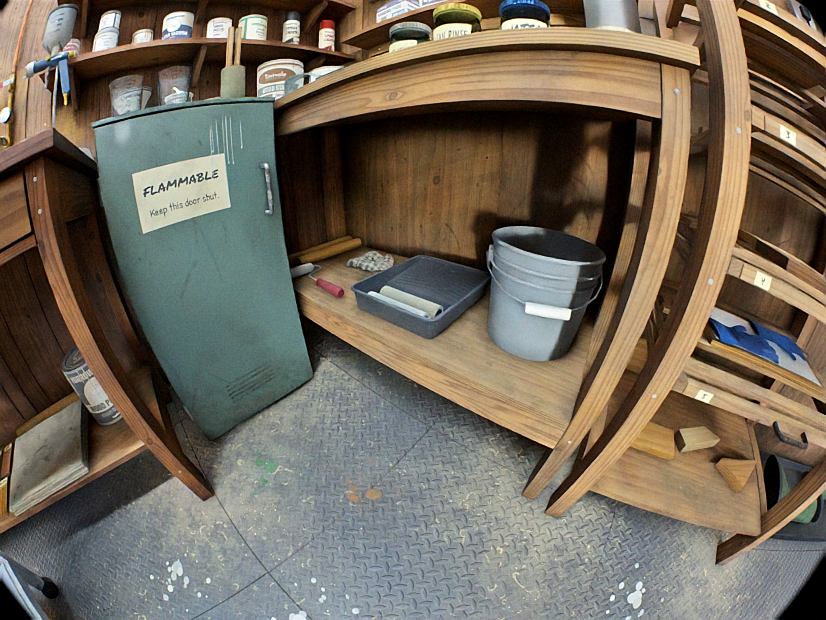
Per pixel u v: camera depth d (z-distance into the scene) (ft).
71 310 0.731
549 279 1.525
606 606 0.751
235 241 1.962
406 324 2.176
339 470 2.096
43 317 1.229
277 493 1.819
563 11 1.341
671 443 1.338
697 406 1.603
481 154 2.613
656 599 0.587
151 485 1.517
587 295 1.593
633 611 0.603
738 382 0.648
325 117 1.677
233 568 1.134
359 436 2.439
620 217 1.972
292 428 2.465
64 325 1.483
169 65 1.616
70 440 0.965
